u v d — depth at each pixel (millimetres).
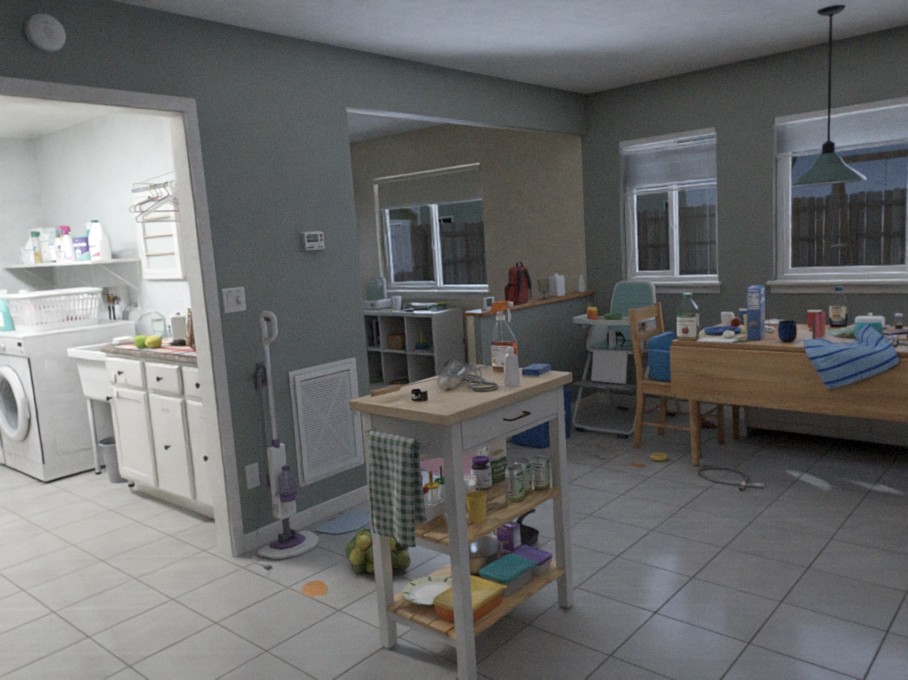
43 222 6187
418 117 4332
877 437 4259
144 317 5278
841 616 2608
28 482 4837
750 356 3856
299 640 2671
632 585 2908
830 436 4424
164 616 2923
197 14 3156
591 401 5841
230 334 3376
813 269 4809
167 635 2777
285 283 3594
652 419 5320
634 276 5654
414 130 6842
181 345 4032
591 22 3670
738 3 3543
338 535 3594
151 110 3071
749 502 3673
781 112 4730
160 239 4947
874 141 4435
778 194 4878
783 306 4889
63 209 5914
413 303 6966
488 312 4781
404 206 7102
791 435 4731
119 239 5355
